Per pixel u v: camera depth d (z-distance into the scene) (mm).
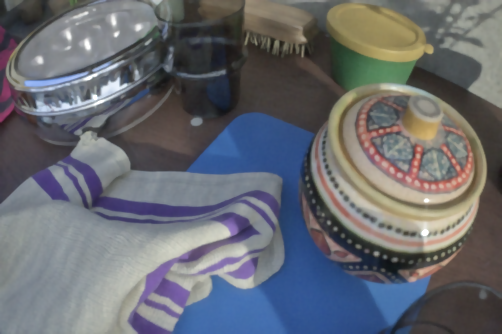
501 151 319
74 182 272
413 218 164
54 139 325
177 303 218
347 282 239
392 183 170
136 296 196
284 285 241
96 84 293
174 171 316
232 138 334
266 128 342
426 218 159
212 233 217
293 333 217
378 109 197
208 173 308
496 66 346
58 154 335
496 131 340
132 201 287
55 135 317
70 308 179
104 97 304
